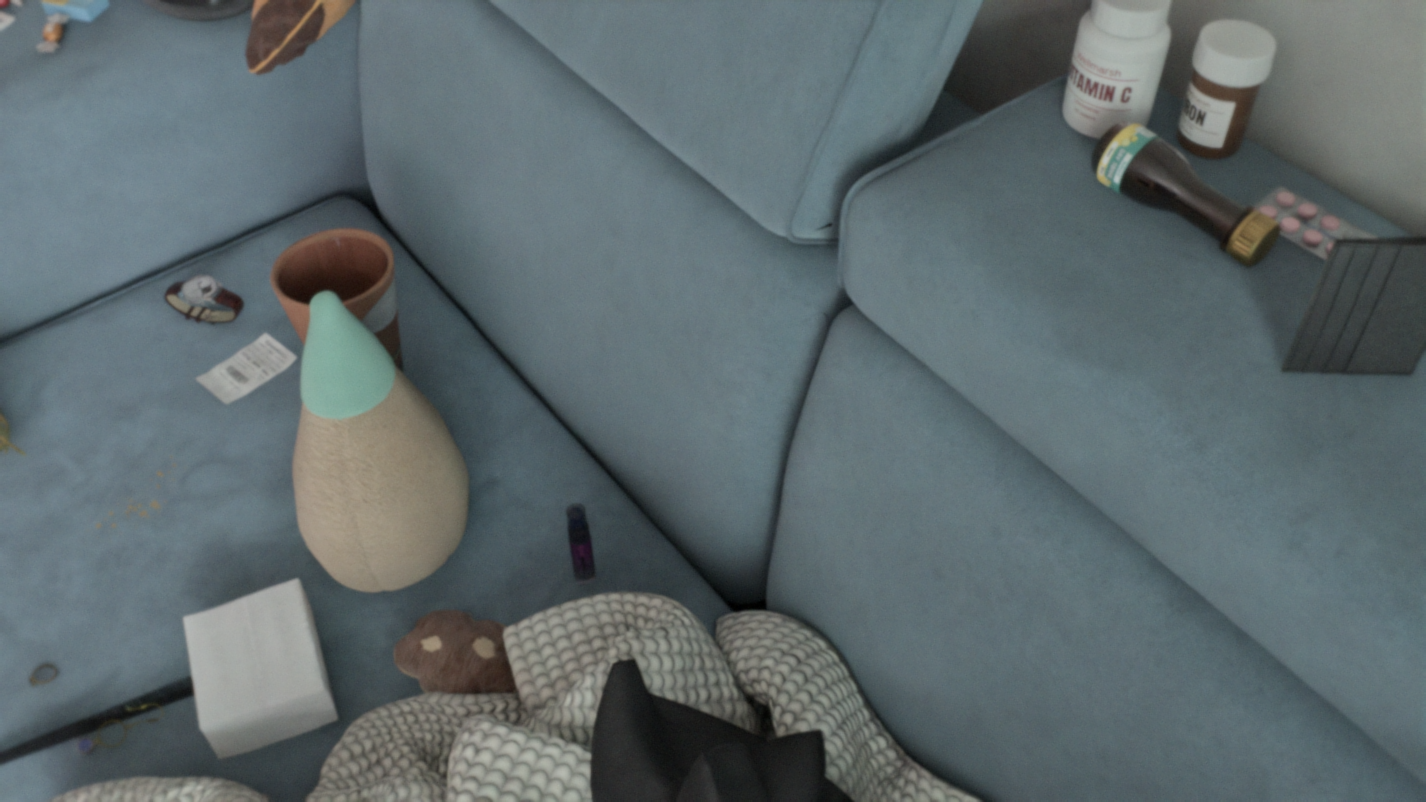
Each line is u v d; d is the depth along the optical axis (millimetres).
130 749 1129
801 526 1085
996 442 909
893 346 971
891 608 1018
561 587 1231
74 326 1479
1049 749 922
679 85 1042
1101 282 840
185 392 1409
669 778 935
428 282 1524
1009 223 880
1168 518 784
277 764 1118
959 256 863
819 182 967
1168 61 1021
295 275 1265
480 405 1386
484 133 1312
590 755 970
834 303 1050
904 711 1057
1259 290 831
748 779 891
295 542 1273
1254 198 891
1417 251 711
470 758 966
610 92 1108
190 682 1172
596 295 1227
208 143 1501
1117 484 809
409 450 1129
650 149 1134
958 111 1164
